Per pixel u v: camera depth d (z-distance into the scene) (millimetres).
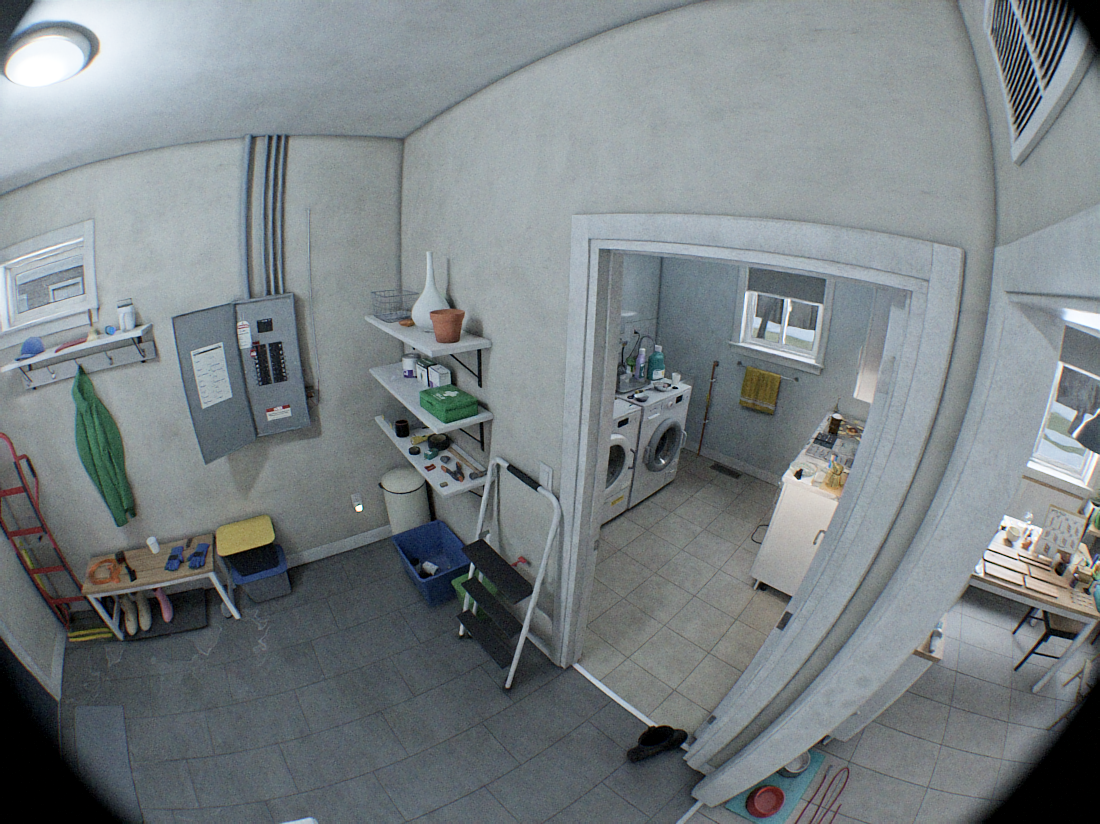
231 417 1635
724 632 1845
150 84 567
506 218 1399
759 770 655
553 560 1549
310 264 1914
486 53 1048
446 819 780
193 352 1385
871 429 703
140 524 1343
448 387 1767
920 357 508
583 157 1069
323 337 2069
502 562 1612
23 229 535
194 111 917
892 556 564
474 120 1461
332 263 2001
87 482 1063
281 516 2055
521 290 1400
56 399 892
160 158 1126
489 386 1680
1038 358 253
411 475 2427
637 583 2320
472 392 1808
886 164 490
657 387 3106
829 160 579
